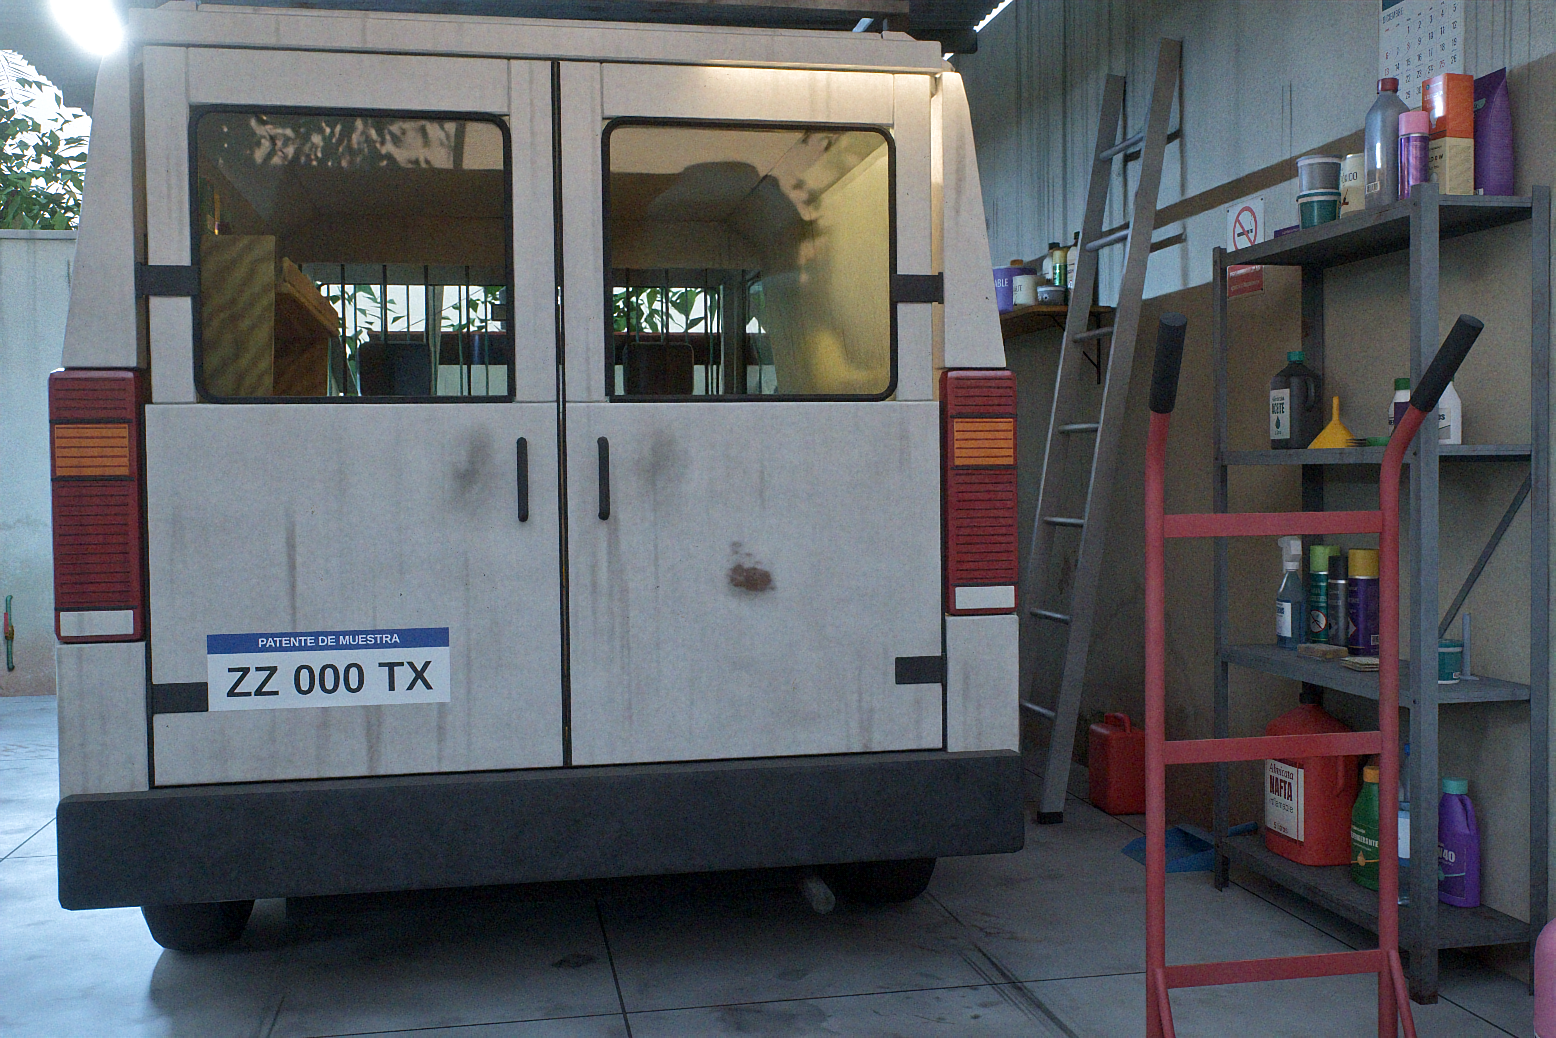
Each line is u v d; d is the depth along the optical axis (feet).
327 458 8.450
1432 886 9.066
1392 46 10.638
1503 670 9.595
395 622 8.544
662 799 8.717
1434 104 9.257
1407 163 9.180
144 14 8.200
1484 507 9.750
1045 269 16.609
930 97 9.255
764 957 10.121
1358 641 10.742
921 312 9.072
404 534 8.540
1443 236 10.066
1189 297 13.780
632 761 8.821
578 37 8.633
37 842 13.593
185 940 10.011
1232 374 13.012
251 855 8.303
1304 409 10.966
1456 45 9.937
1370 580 10.702
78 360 8.188
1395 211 9.194
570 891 9.191
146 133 8.238
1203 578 13.610
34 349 22.720
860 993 9.401
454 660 8.611
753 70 8.842
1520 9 9.326
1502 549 9.584
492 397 8.607
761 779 8.821
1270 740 6.621
